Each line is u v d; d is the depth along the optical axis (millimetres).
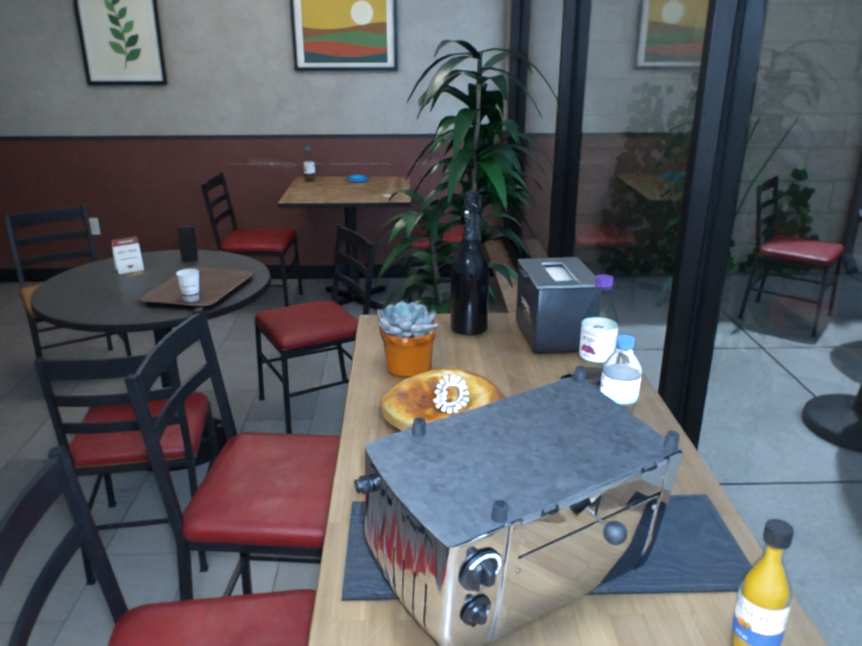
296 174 4994
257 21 4624
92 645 2190
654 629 870
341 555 991
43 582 1077
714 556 984
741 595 813
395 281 5222
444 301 2863
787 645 848
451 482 797
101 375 2133
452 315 1680
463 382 1290
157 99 4782
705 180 1702
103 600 2359
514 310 3866
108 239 5124
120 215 5063
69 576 2461
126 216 5067
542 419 907
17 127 4821
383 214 5118
